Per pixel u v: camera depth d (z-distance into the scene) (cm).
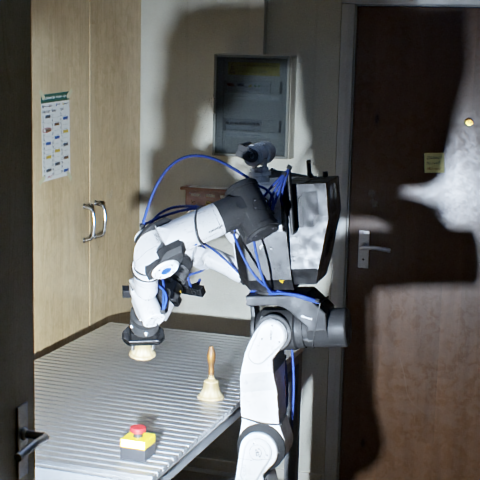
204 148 465.1
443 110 433.9
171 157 470.3
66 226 413.5
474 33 425.8
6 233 217.2
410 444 458.8
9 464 225.2
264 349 327.7
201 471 427.3
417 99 436.4
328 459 469.3
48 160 396.5
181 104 465.2
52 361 379.4
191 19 458.2
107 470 285.1
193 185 466.0
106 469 285.5
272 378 330.6
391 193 445.2
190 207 311.0
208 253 357.6
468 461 452.4
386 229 448.1
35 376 362.2
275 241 318.3
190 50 460.4
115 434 310.9
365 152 445.9
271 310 331.8
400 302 451.0
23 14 217.5
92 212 424.6
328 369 463.2
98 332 418.2
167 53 463.7
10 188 217.5
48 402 336.8
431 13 429.7
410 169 441.4
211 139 463.5
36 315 397.0
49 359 382.0
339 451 468.8
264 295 328.1
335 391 463.8
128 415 326.8
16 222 220.8
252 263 322.4
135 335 336.4
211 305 475.0
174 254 299.4
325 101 446.2
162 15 461.8
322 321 324.4
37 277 395.6
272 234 317.8
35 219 391.0
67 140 408.9
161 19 462.2
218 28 455.2
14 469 227.5
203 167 466.5
